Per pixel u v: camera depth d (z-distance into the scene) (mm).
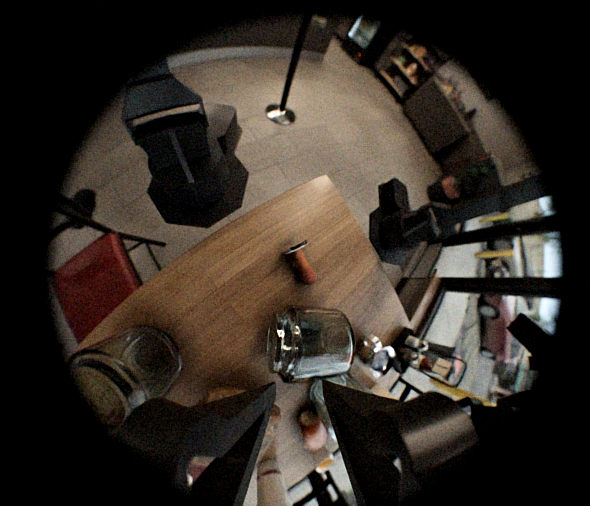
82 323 271
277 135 1091
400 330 428
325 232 339
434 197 1928
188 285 229
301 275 283
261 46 939
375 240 387
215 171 189
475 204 199
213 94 876
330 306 332
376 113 1743
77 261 279
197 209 233
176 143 126
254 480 221
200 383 220
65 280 250
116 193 625
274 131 1082
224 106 211
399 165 1764
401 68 1560
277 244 295
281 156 1093
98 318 303
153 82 66
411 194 1800
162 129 108
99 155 539
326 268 334
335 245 347
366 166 1469
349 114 1479
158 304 206
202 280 239
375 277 391
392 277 1485
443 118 1683
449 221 255
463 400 86
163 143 122
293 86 1197
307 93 1261
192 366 218
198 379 219
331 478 373
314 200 334
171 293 217
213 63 855
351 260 362
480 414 56
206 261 244
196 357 223
